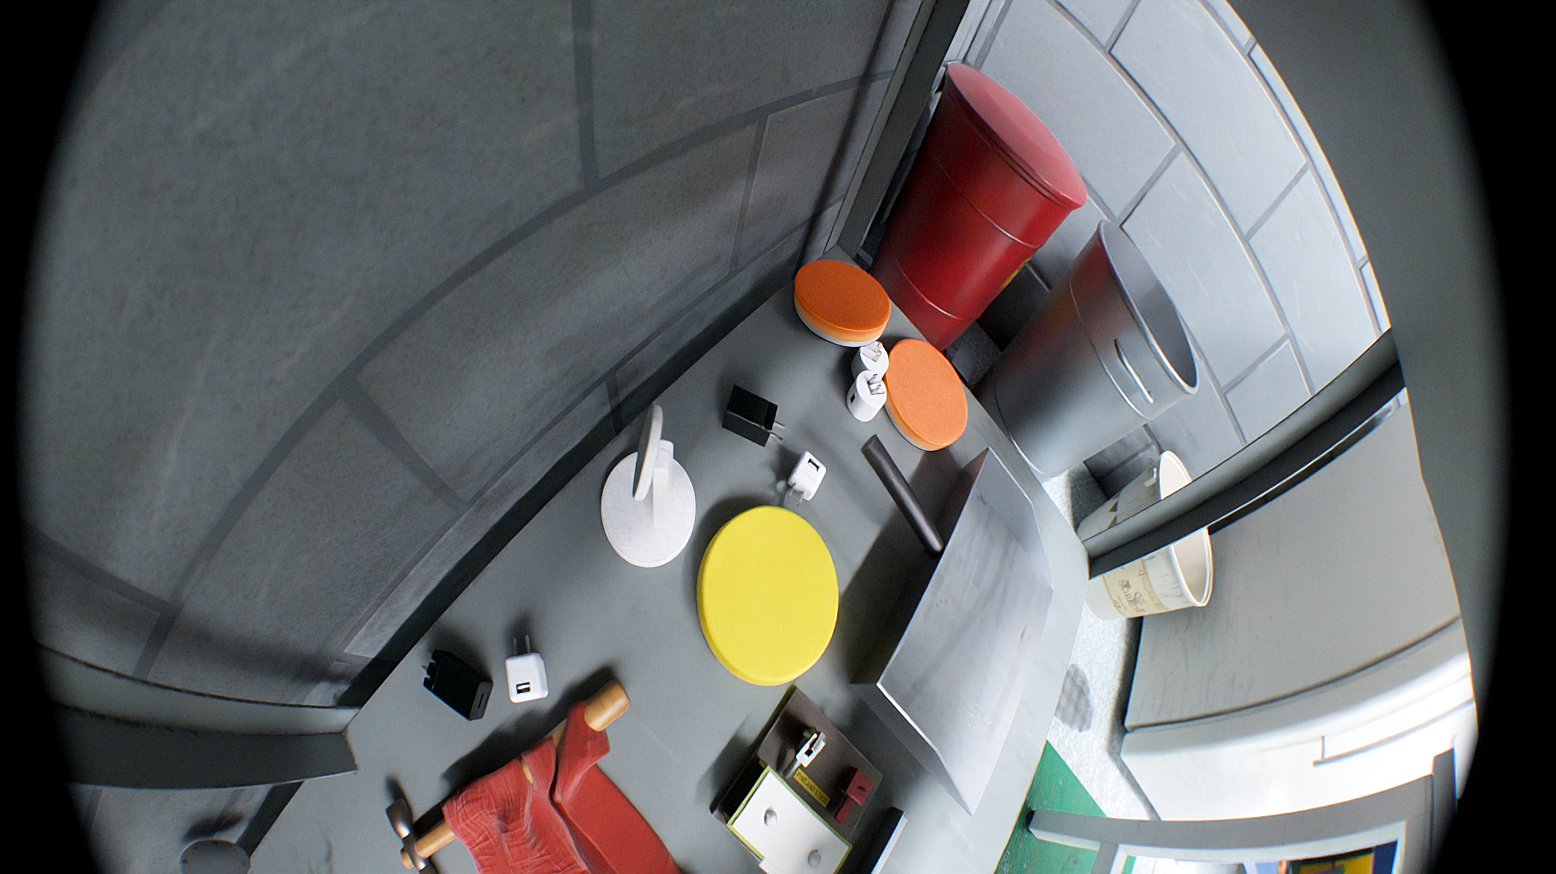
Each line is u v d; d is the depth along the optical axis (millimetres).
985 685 422
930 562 423
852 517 464
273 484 136
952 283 642
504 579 344
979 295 648
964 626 445
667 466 306
